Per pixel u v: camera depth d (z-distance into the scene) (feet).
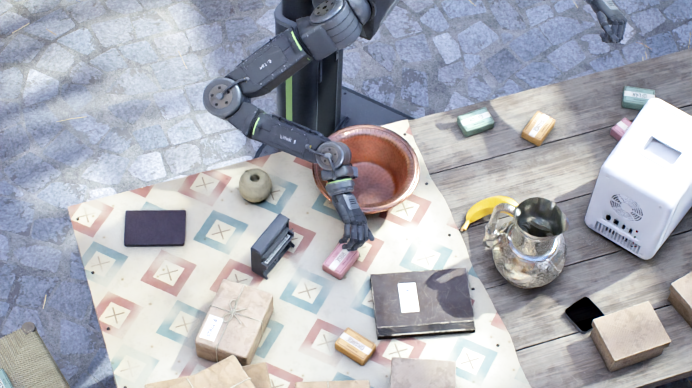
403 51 15.117
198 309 10.455
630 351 10.111
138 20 15.240
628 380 10.243
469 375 10.225
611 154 10.305
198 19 15.276
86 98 14.657
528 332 10.434
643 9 15.539
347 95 13.750
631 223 10.483
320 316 10.453
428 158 11.257
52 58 14.927
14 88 14.698
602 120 11.511
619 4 15.562
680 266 10.778
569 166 11.253
